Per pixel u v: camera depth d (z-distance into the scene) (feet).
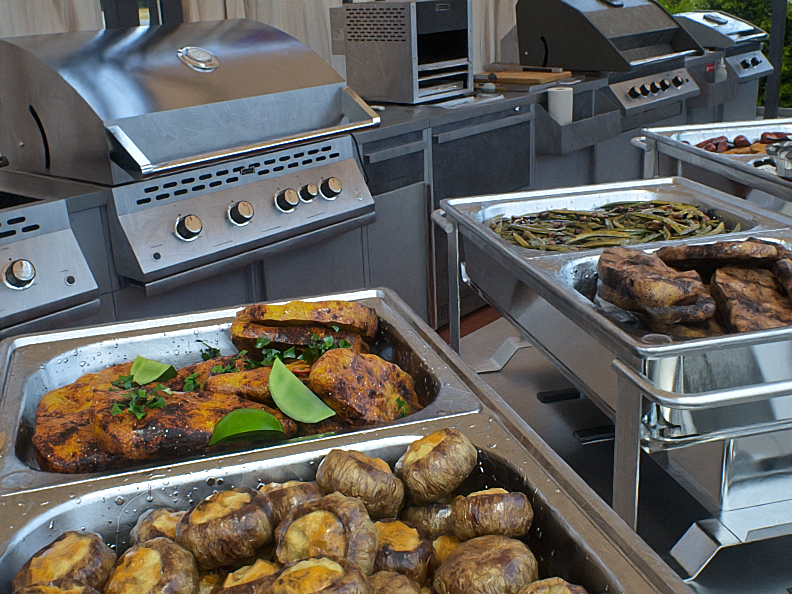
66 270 7.630
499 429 2.032
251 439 2.052
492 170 12.726
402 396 2.306
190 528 1.670
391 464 2.029
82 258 7.761
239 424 1.997
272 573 1.580
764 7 29.546
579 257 3.221
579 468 3.327
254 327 2.578
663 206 4.005
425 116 11.493
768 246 2.923
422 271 11.922
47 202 7.629
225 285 9.447
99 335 2.685
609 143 15.148
